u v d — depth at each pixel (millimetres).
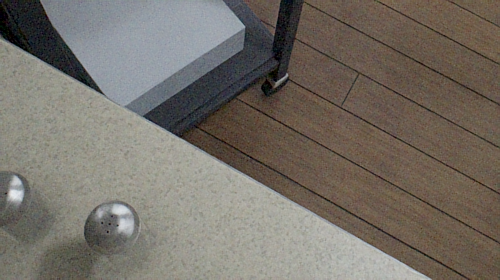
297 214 579
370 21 1726
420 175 1550
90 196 561
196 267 547
